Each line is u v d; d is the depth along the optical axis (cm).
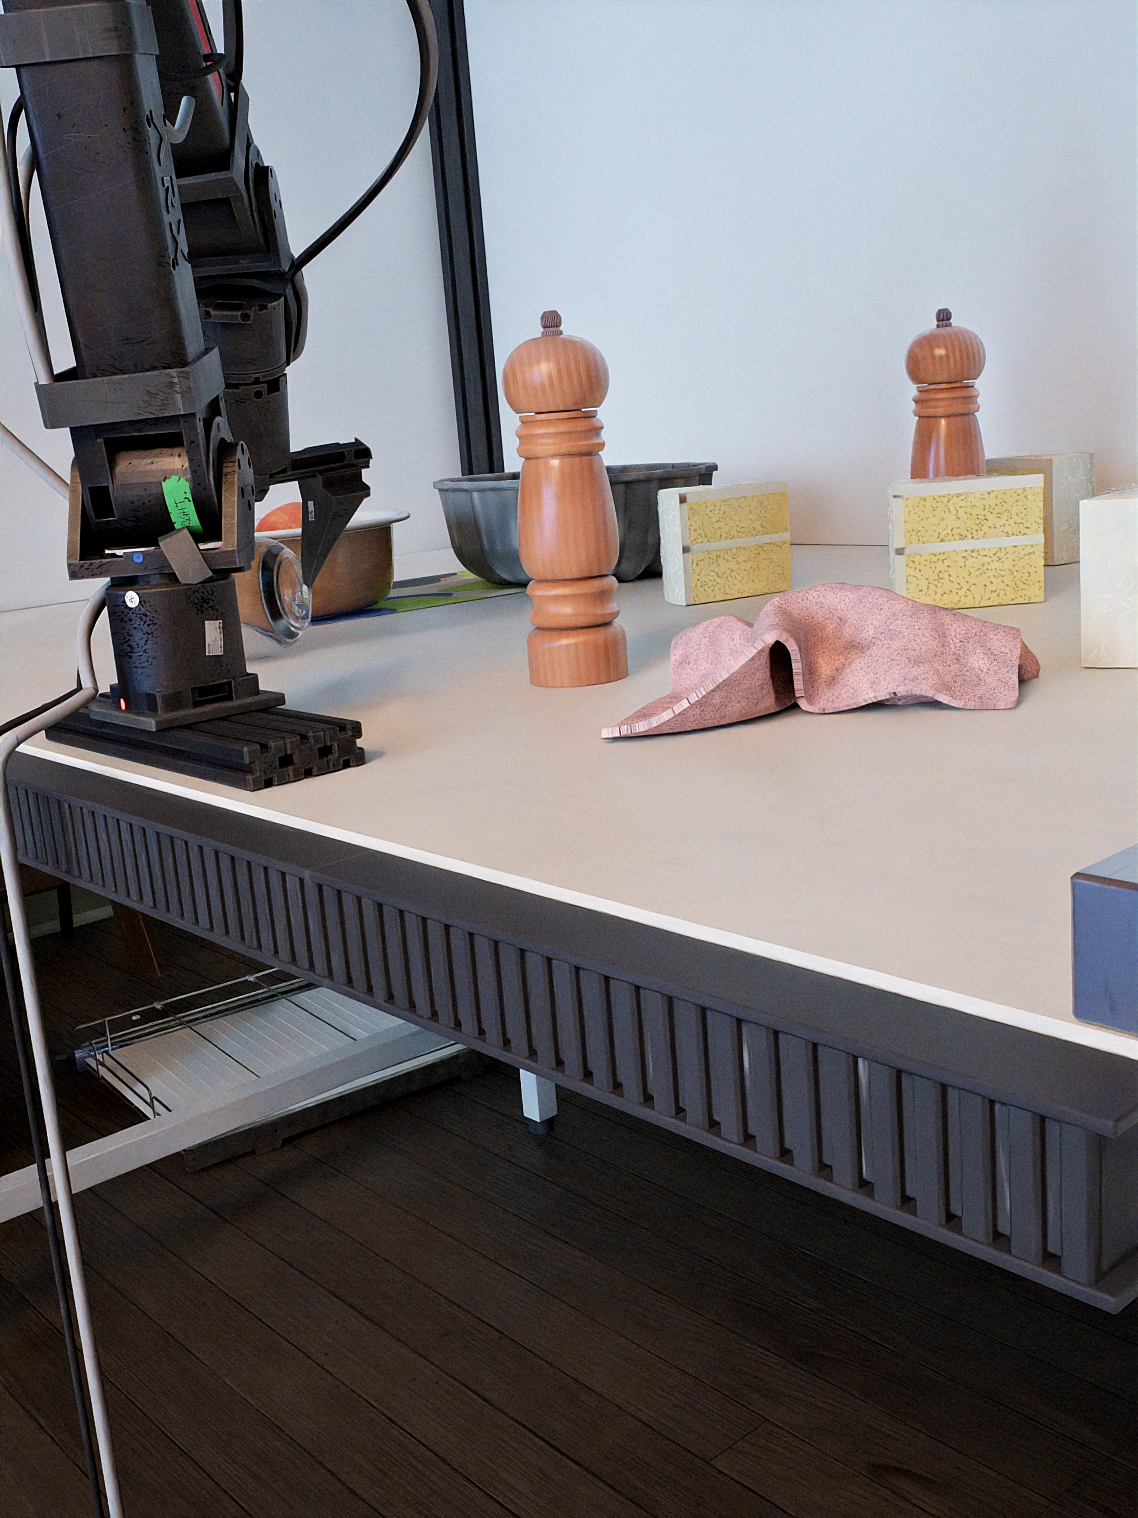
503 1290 170.4
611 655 84.5
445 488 133.9
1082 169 126.8
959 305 138.0
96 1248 186.6
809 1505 133.4
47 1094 70.3
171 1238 187.5
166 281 68.0
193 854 60.3
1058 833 49.6
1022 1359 151.0
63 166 65.8
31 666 111.2
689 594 114.8
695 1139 40.6
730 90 152.6
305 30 170.5
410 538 187.2
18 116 67.9
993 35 130.4
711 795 58.1
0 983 285.2
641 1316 163.3
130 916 285.4
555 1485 138.5
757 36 148.8
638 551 131.5
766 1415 145.7
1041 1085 32.6
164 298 68.1
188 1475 143.8
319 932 54.0
